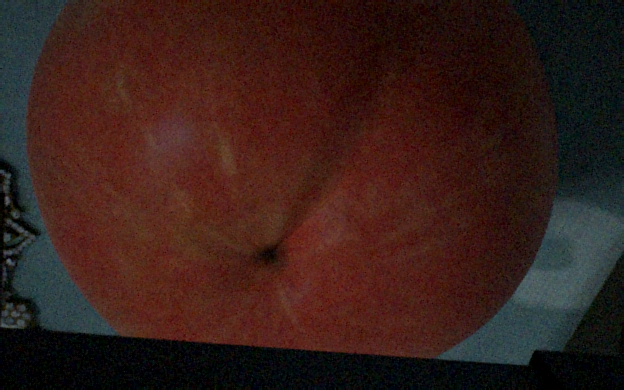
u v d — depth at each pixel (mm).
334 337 231
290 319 230
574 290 319
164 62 215
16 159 306
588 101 293
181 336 234
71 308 328
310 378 85
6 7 287
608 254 315
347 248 222
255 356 88
